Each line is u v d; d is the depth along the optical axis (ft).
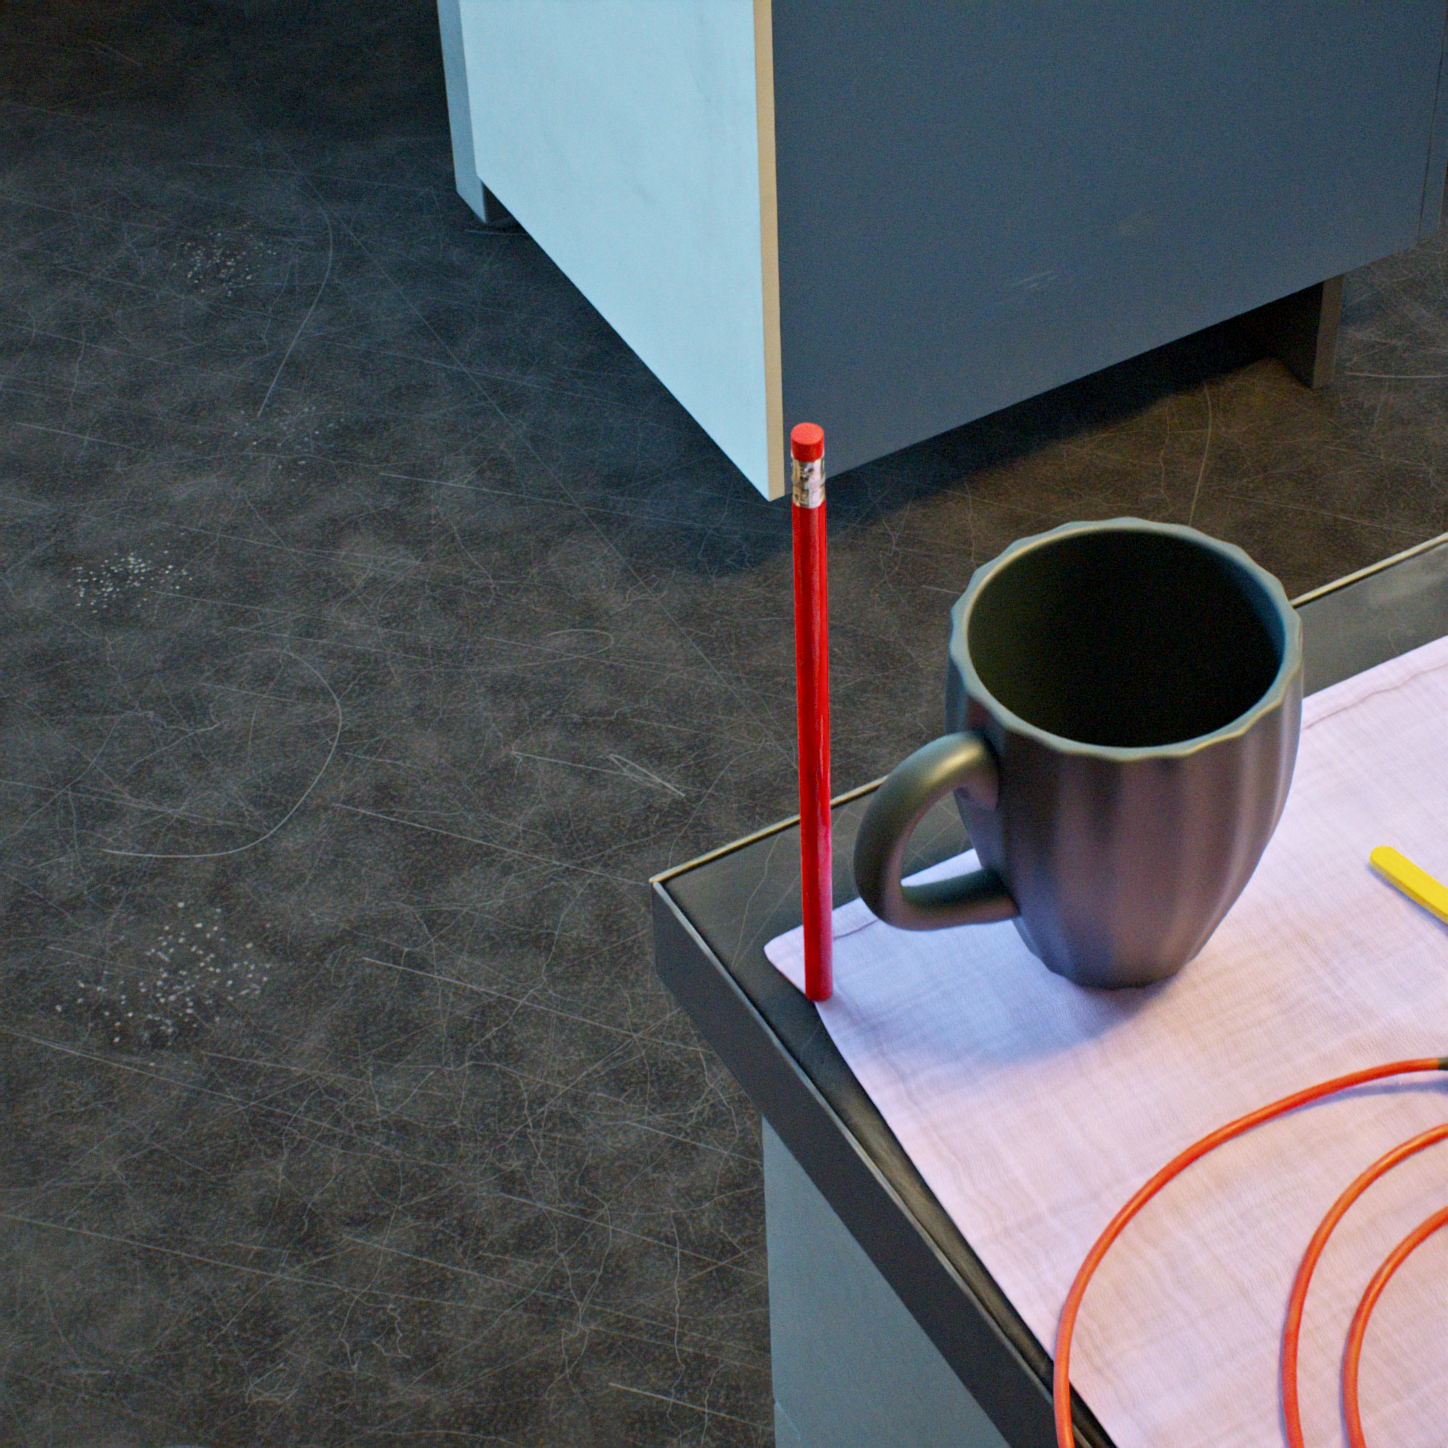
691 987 3.145
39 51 9.389
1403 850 3.128
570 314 8.519
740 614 7.748
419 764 7.448
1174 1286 2.802
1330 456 8.063
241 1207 6.630
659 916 3.150
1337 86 7.614
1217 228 7.702
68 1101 6.826
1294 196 7.765
